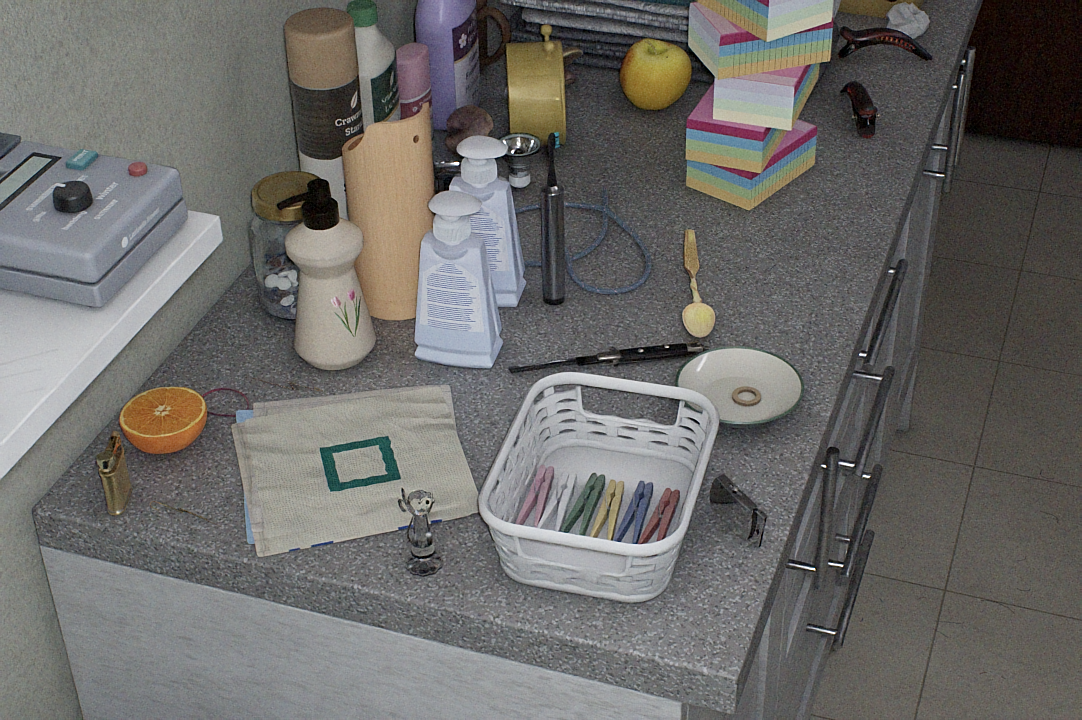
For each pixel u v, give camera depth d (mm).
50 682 1508
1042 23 3518
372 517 1377
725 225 1729
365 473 1421
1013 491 2779
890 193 1772
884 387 1923
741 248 1694
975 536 2695
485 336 1522
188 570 1376
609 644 1265
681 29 1949
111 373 1509
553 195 1550
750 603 1297
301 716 1435
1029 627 2534
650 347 1546
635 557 1262
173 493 1412
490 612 1294
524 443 1382
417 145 1512
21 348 960
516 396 1508
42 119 1342
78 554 1414
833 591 2280
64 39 1351
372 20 1664
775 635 1720
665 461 1427
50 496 1412
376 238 1554
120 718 1524
